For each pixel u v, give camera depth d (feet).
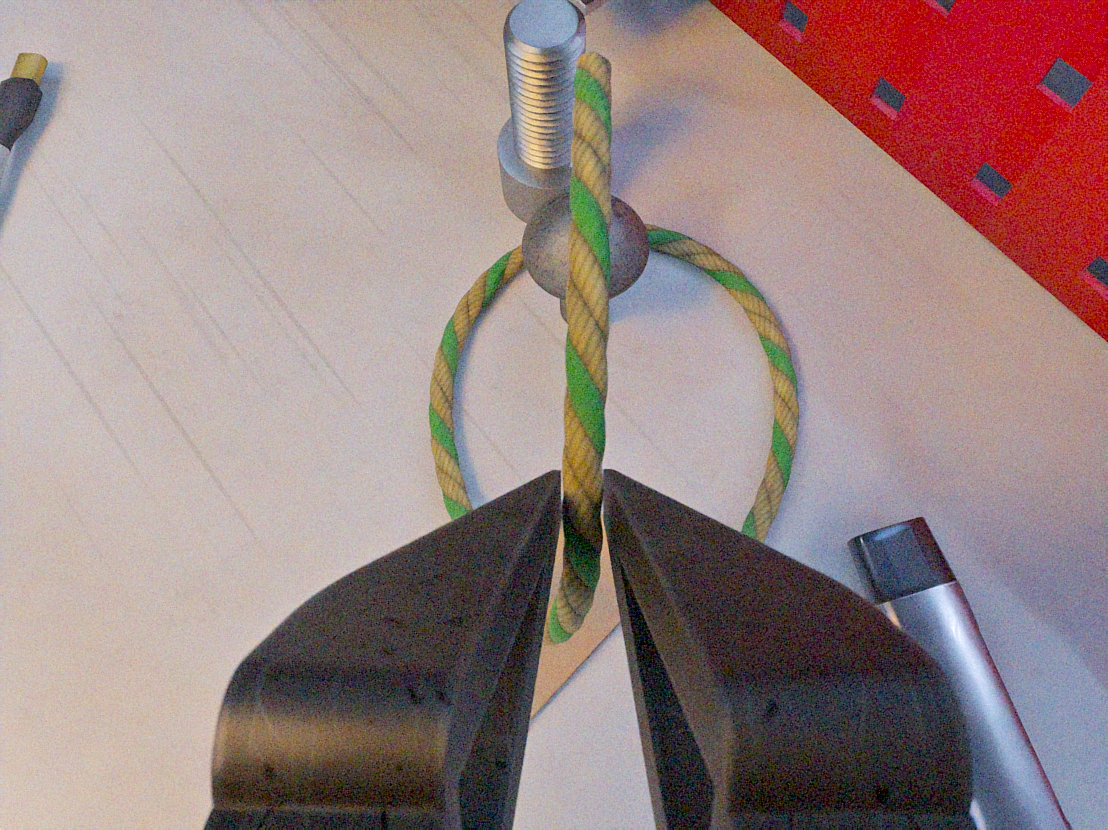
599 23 0.942
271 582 0.733
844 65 0.828
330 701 0.232
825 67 0.850
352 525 0.749
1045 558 0.721
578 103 0.469
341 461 0.770
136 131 0.908
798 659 0.242
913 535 0.695
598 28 0.939
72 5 0.974
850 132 0.881
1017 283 0.813
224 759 0.229
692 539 0.347
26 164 0.897
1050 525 0.731
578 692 0.694
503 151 0.804
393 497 0.757
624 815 0.661
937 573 0.683
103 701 0.702
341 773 0.227
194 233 0.860
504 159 0.801
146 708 0.699
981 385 0.778
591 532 0.446
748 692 0.230
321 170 0.883
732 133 0.884
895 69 0.780
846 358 0.791
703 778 0.339
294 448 0.776
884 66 0.788
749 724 0.225
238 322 0.823
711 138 0.883
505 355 0.802
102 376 0.807
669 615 0.293
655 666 0.377
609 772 0.672
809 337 0.800
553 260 0.674
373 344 0.810
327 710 0.231
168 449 0.779
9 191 0.885
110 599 0.732
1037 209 0.748
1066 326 0.796
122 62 0.942
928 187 0.837
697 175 0.867
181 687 0.704
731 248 0.836
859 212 0.846
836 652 0.245
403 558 0.327
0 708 0.702
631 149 0.881
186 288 0.838
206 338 0.818
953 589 0.678
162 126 0.909
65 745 0.691
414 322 0.817
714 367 0.792
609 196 0.438
